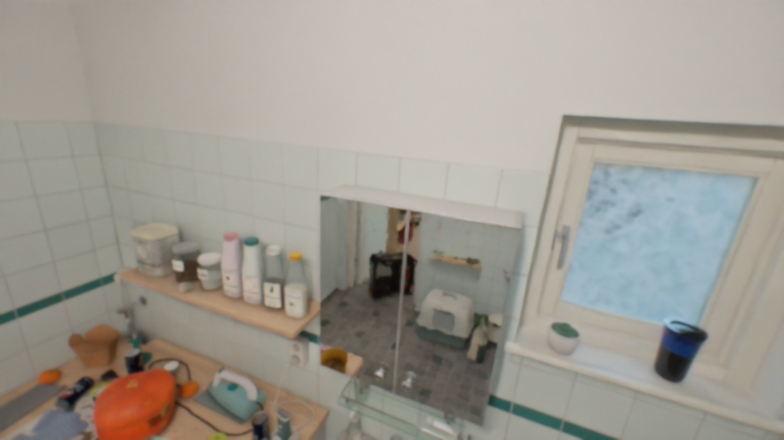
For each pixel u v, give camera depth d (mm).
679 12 688
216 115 1224
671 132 819
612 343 999
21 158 1305
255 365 1517
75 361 1561
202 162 1311
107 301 1675
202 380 1496
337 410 1389
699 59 695
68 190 1456
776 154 781
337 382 1346
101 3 1294
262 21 1053
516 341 1014
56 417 1276
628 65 740
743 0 651
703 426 873
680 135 814
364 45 950
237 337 1513
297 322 1131
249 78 1127
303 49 1025
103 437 1142
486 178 916
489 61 841
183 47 1199
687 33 692
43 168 1369
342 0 941
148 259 1334
